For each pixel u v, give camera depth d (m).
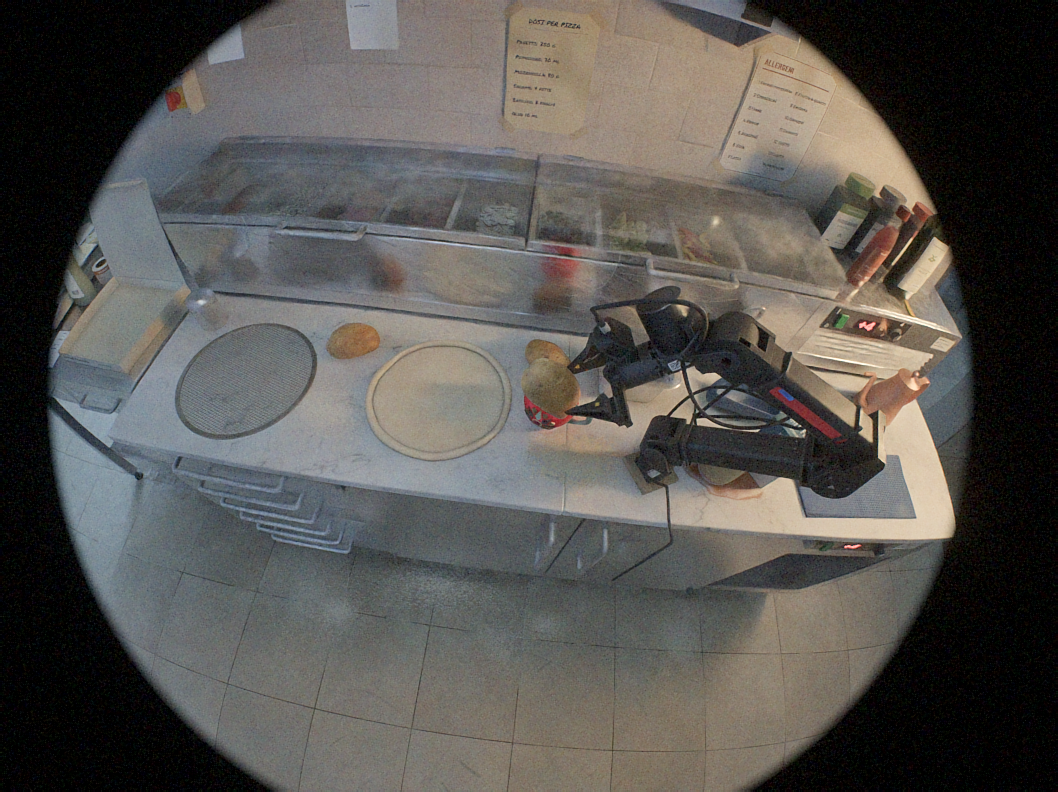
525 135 0.950
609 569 1.135
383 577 1.442
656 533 0.822
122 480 1.546
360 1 0.499
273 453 0.769
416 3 0.728
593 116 0.894
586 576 1.247
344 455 0.778
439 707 1.218
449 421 0.831
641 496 0.769
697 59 0.760
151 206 0.829
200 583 1.360
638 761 1.148
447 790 1.078
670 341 0.516
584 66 0.805
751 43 0.651
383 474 0.761
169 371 0.861
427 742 1.156
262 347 0.918
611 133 0.922
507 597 1.433
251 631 1.291
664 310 0.490
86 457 1.581
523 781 1.107
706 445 0.629
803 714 1.215
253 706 1.155
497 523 0.881
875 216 0.821
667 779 1.113
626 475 0.793
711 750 1.165
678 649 1.357
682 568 1.053
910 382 0.806
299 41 0.792
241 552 1.443
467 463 0.785
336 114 0.939
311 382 0.866
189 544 1.436
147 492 1.532
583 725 1.210
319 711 1.176
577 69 0.812
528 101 0.881
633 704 1.251
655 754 1.161
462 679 1.272
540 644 1.350
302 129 0.974
